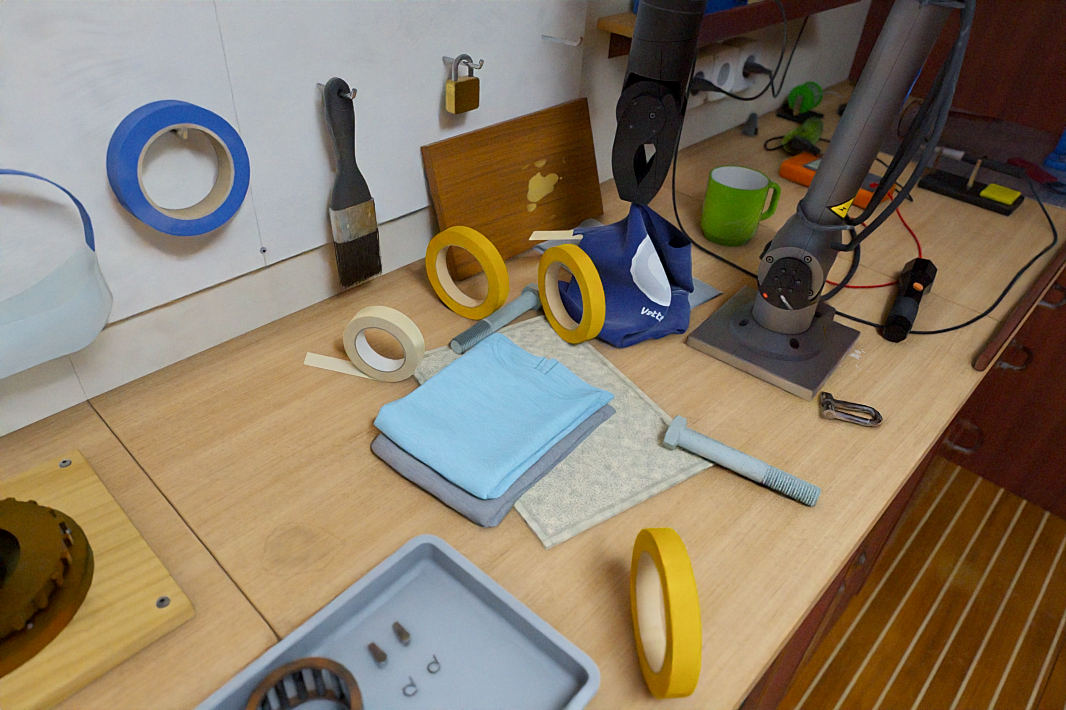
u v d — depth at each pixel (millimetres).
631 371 790
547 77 958
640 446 691
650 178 773
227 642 516
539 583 569
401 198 869
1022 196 1196
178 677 494
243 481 637
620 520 623
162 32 596
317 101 729
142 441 669
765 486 664
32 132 562
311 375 757
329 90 691
